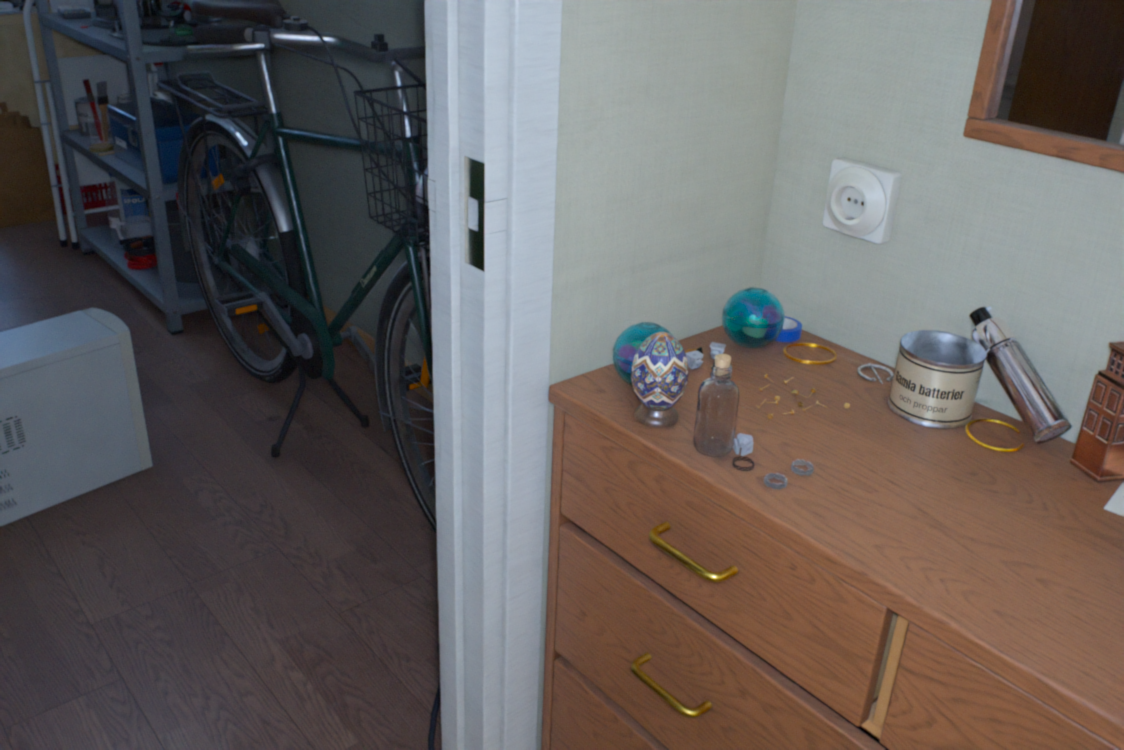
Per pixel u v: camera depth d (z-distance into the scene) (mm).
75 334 2197
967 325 1107
